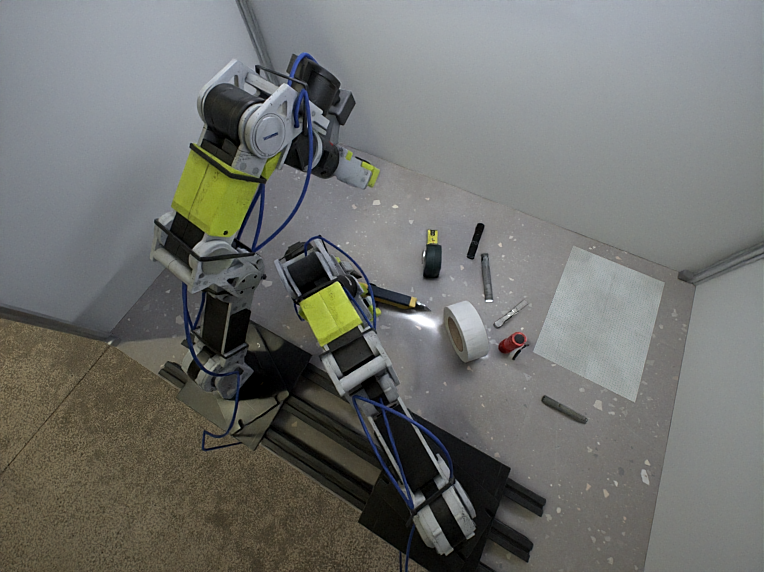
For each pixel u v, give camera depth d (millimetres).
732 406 511
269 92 331
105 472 1380
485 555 545
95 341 1616
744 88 419
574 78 504
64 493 1356
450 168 802
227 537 1268
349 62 682
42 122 485
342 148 461
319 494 1310
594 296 714
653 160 550
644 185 595
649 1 394
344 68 701
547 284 731
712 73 421
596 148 580
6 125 453
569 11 439
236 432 606
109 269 673
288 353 661
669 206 606
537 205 766
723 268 640
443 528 396
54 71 473
